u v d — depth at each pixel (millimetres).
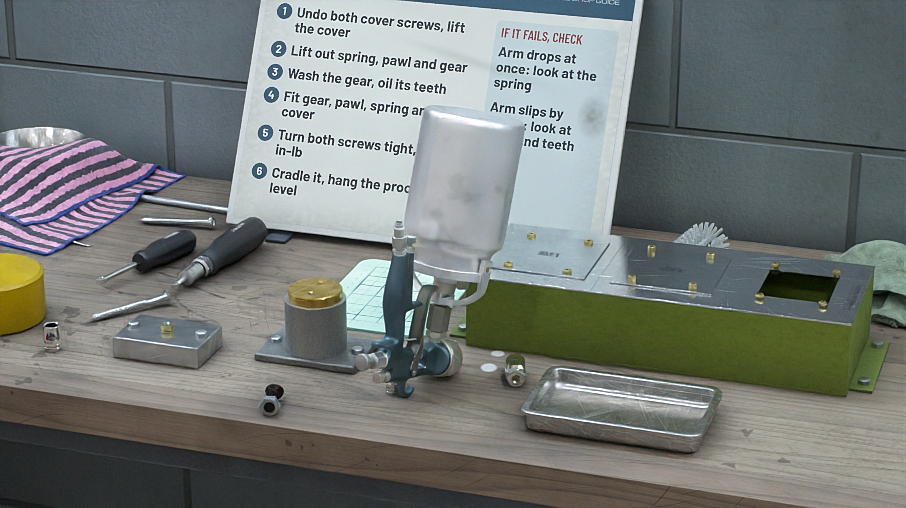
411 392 2068
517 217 2369
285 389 2082
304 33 2462
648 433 1957
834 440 1986
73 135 2615
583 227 2348
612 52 2362
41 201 2488
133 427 2060
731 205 2440
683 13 2379
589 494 1933
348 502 2740
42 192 2492
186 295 2293
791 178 2407
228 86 2583
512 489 1956
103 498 2856
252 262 2378
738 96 2393
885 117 2350
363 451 1990
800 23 2342
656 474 1924
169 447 2117
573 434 1986
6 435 2173
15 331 2197
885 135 2357
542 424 1992
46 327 2151
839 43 2337
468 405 2051
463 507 2038
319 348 2123
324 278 2153
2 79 2676
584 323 2128
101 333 2202
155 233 2456
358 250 2411
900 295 2244
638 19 2360
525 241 2228
